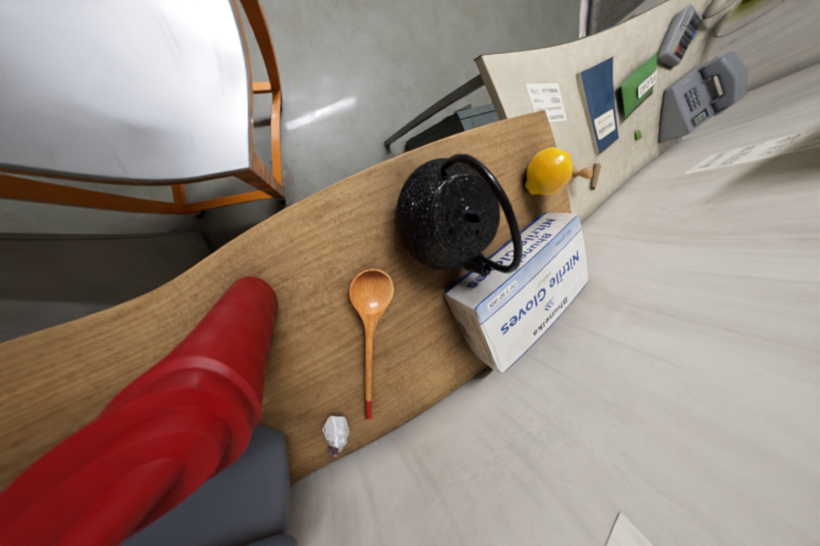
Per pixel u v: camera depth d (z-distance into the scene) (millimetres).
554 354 335
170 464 62
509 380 334
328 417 279
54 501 56
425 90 1119
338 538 214
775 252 315
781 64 1122
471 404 325
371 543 201
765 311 254
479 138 288
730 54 738
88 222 701
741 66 738
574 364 300
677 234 411
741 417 193
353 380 283
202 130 230
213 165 245
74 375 172
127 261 437
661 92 745
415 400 328
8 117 191
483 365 367
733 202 436
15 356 161
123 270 420
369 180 247
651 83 640
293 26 815
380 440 320
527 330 293
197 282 194
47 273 345
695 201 483
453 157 188
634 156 756
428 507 210
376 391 299
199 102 223
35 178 662
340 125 1005
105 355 174
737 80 739
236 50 227
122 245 446
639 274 371
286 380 249
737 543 156
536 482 195
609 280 403
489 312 258
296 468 273
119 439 61
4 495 60
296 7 807
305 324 248
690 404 203
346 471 281
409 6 979
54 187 359
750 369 216
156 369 75
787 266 294
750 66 1155
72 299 344
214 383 76
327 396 273
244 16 753
